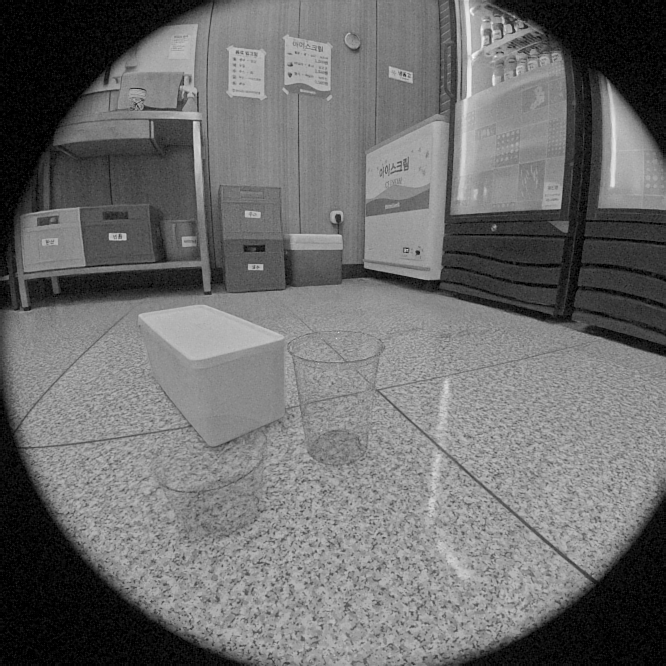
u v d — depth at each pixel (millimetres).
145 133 1206
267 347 417
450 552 260
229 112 1674
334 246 1826
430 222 1491
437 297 1506
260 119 1752
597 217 836
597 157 802
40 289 1472
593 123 786
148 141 1303
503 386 584
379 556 258
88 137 1110
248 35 1581
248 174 1811
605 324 853
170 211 1694
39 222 1161
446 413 493
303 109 1831
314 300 1402
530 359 719
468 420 472
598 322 873
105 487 314
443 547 265
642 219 719
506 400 531
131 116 1159
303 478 353
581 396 537
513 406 511
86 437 399
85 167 1449
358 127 1996
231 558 250
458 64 1243
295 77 1756
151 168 1593
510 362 702
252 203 1493
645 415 460
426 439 427
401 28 1911
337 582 234
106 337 845
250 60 1630
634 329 777
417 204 1561
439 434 438
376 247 2005
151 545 253
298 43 1701
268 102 1741
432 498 324
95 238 1246
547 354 751
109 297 1469
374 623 201
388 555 259
